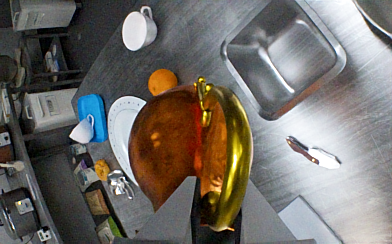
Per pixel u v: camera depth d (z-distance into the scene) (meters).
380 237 0.415
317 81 0.368
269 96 0.467
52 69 2.642
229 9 0.543
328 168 0.474
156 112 0.257
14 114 1.842
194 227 0.113
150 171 0.228
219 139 0.236
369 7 0.332
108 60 0.850
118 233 2.174
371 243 0.429
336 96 0.442
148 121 0.256
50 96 2.159
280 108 0.414
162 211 0.111
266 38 0.492
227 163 0.101
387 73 0.372
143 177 0.241
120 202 0.975
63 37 2.869
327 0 0.412
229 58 0.459
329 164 0.459
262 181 0.575
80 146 2.311
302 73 0.475
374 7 0.335
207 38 0.594
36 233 2.159
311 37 0.448
